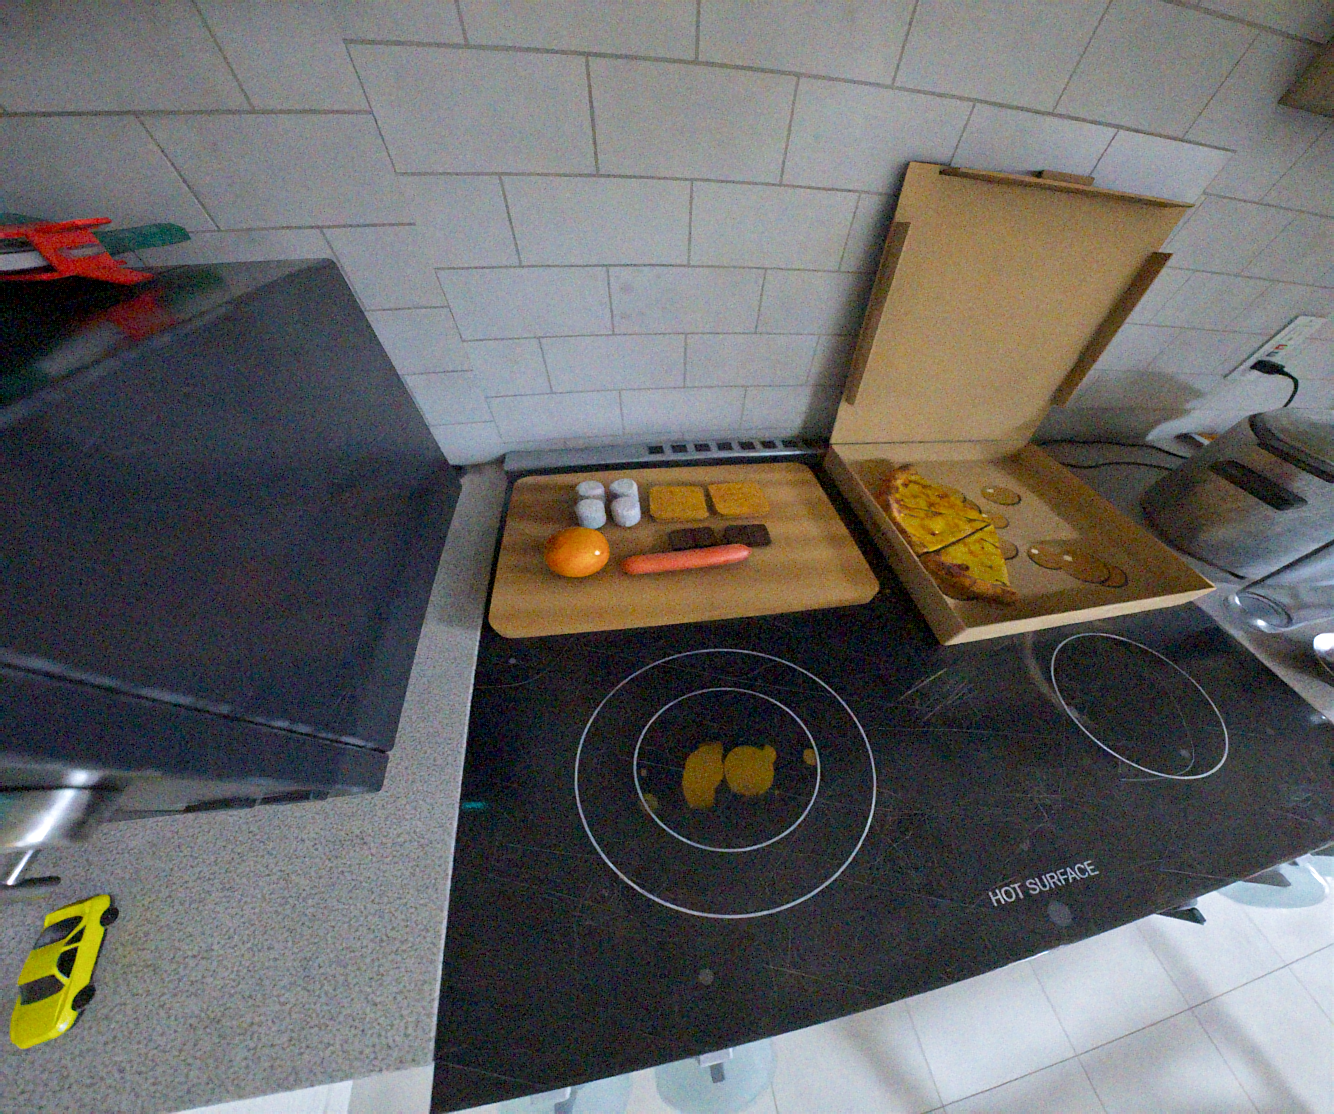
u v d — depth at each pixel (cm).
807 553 43.3
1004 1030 72.3
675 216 33.4
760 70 26.0
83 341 14.7
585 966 21.4
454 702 32.0
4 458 10.7
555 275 36.0
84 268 19.3
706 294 39.9
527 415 48.8
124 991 18.9
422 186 28.6
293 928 21.5
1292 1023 72.8
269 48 21.3
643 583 39.5
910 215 34.4
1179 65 28.0
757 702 33.6
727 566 41.5
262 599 19.4
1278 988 76.7
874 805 28.4
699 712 32.8
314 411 24.4
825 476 55.8
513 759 29.3
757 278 39.2
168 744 14.2
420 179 28.2
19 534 10.9
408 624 32.8
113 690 13.0
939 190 33.1
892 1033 71.8
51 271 18.3
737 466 53.3
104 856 22.8
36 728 10.7
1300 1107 64.8
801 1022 20.2
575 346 42.4
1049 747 31.7
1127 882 25.2
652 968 21.6
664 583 39.6
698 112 27.6
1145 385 59.7
